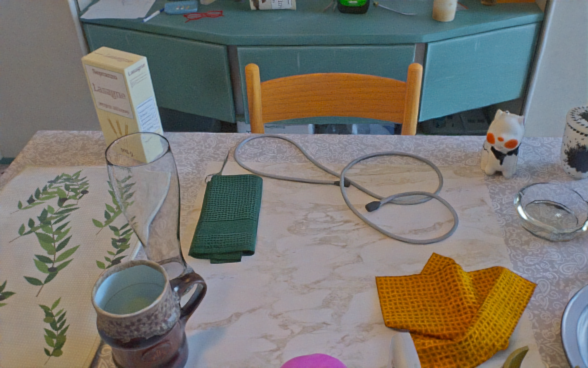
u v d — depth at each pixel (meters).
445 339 0.707
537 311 0.749
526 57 1.929
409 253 0.839
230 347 0.711
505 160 0.957
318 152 1.065
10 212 0.925
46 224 0.900
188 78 1.898
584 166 0.948
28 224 0.901
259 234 0.880
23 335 0.723
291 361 0.649
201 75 1.866
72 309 0.756
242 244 0.837
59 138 1.121
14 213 0.924
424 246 0.851
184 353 0.681
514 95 2.017
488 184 0.974
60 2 1.914
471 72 1.873
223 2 1.975
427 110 1.898
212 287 0.793
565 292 0.775
